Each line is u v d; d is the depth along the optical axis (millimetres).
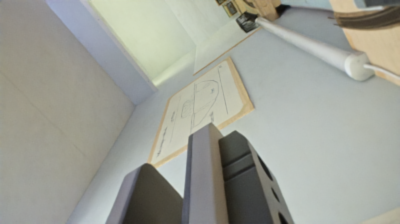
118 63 2095
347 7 520
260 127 718
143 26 2769
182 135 1020
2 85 1202
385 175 391
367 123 491
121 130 1848
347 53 604
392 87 523
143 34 2804
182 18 2690
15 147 1088
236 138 57
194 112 1145
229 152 54
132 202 58
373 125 479
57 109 1420
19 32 1501
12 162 1041
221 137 66
